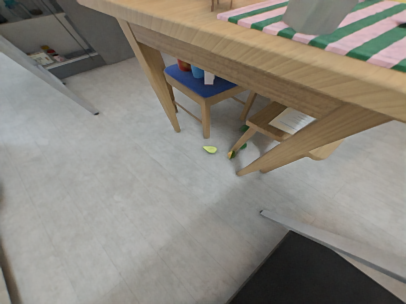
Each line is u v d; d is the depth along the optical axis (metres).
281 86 0.196
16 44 1.091
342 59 0.109
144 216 0.683
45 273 0.578
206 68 0.268
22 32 1.063
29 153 0.897
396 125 0.946
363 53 0.105
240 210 0.687
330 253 0.420
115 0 0.217
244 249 0.604
